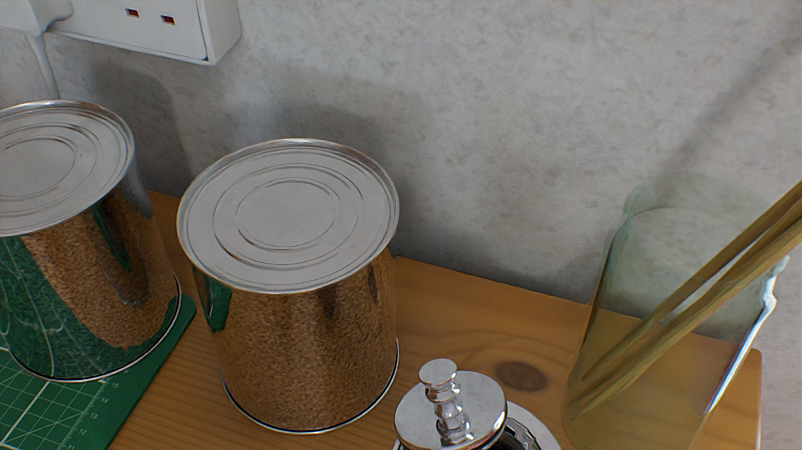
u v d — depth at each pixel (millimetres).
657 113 380
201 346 439
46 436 395
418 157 456
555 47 375
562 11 360
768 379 483
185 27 403
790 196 286
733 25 337
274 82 454
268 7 418
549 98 396
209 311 353
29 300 367
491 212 466
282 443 396
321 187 365
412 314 456
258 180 369
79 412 405
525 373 426
